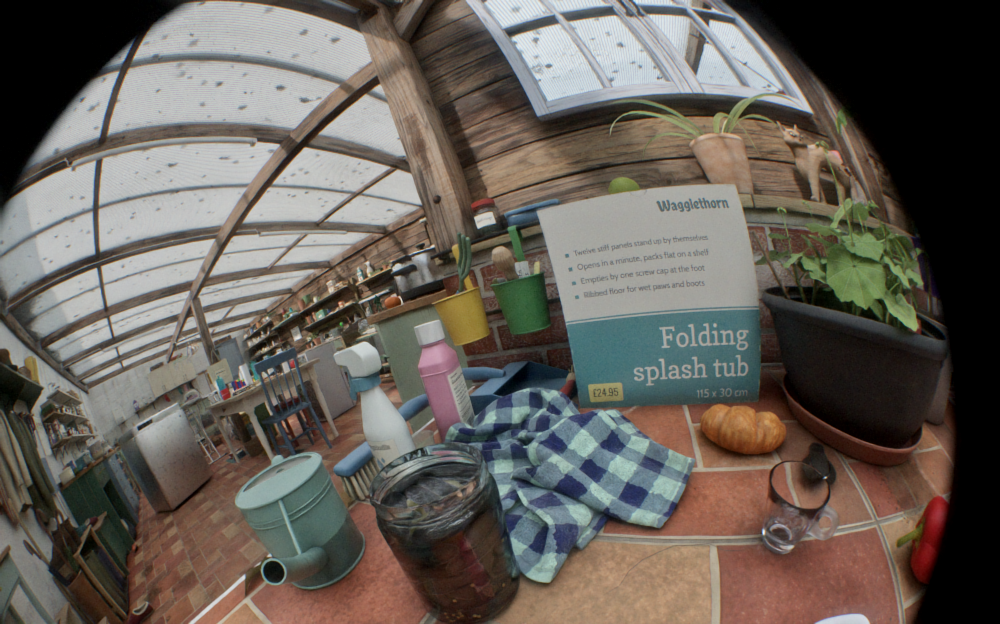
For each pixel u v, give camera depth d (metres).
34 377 0.723
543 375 0.709
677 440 0.345
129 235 1.168
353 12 0.308
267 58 0.497
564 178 0.559
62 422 1.571
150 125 0.431
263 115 0.938
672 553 0.208
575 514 0.265
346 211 2.932
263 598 0.282
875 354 0.084
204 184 1.281
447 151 0.596
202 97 0.514
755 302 0.285
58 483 1.039
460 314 0.601
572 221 0.383
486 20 0.306
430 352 0.475
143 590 1.118
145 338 3.581
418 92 0.494
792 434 0.244
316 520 0.278
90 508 1.330
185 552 1.505
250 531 1.616
